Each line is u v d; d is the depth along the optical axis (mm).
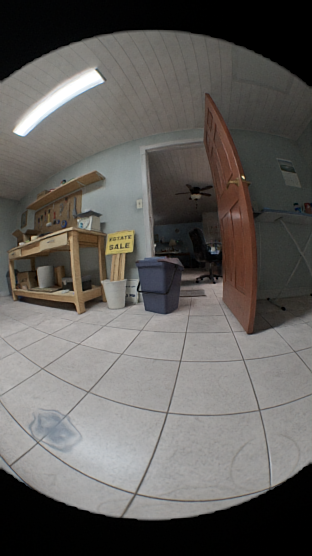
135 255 1792
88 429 271
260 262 1347
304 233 1177
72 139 1357
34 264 2343
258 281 1431
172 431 281
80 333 982
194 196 3430
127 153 1672
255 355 576
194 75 486
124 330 1047
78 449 185
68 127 1100
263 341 672
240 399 352
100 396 434
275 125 852
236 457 137
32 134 940
